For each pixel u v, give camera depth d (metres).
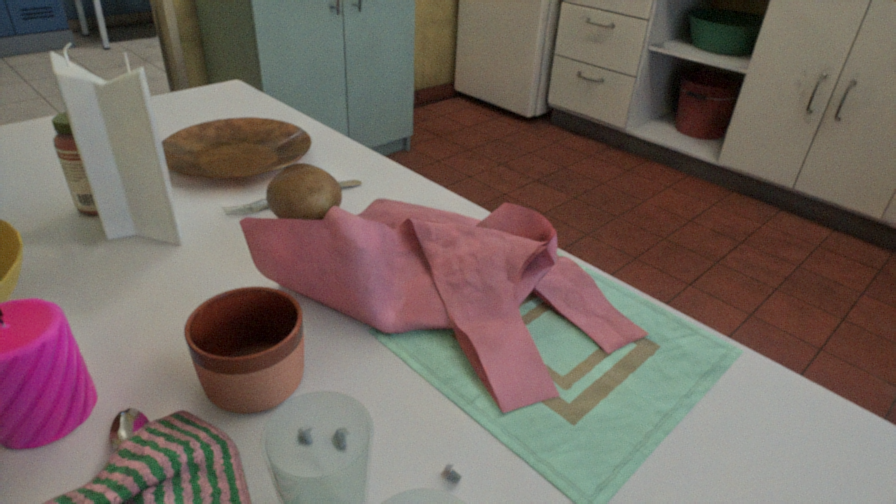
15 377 0.405
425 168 2.548
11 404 0.416
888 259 2.095
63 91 0.582
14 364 0.402
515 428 0.476
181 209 0.743
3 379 0.404
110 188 0.649
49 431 0.439
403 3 2.298
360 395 0.499
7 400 0.413
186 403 0.483
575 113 2.893
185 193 0.778
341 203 0.774
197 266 0.643
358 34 2.215
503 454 0.455
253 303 0.510
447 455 0.452
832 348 1.680
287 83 2.096
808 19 2.034
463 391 0.506
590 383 0.521
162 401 0.484
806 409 0.508
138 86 0.574
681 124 2.694
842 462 0.463
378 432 0.467
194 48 2.263
